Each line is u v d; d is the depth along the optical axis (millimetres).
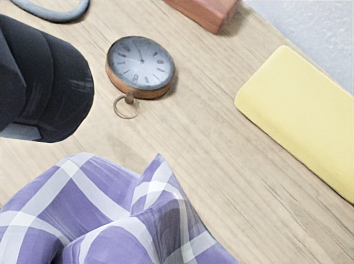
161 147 231
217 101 263
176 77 265
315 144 243
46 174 181
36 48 66
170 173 199
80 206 189
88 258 146
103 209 196
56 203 179
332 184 243
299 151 246
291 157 254
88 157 207
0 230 155
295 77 273
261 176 239
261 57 301
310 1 316
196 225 200
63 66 70
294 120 250
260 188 234
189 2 293
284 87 264
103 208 196
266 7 345
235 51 297
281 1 333
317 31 322
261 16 331
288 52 286
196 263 191
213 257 199
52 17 257
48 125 72
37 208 169
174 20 297
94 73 247
